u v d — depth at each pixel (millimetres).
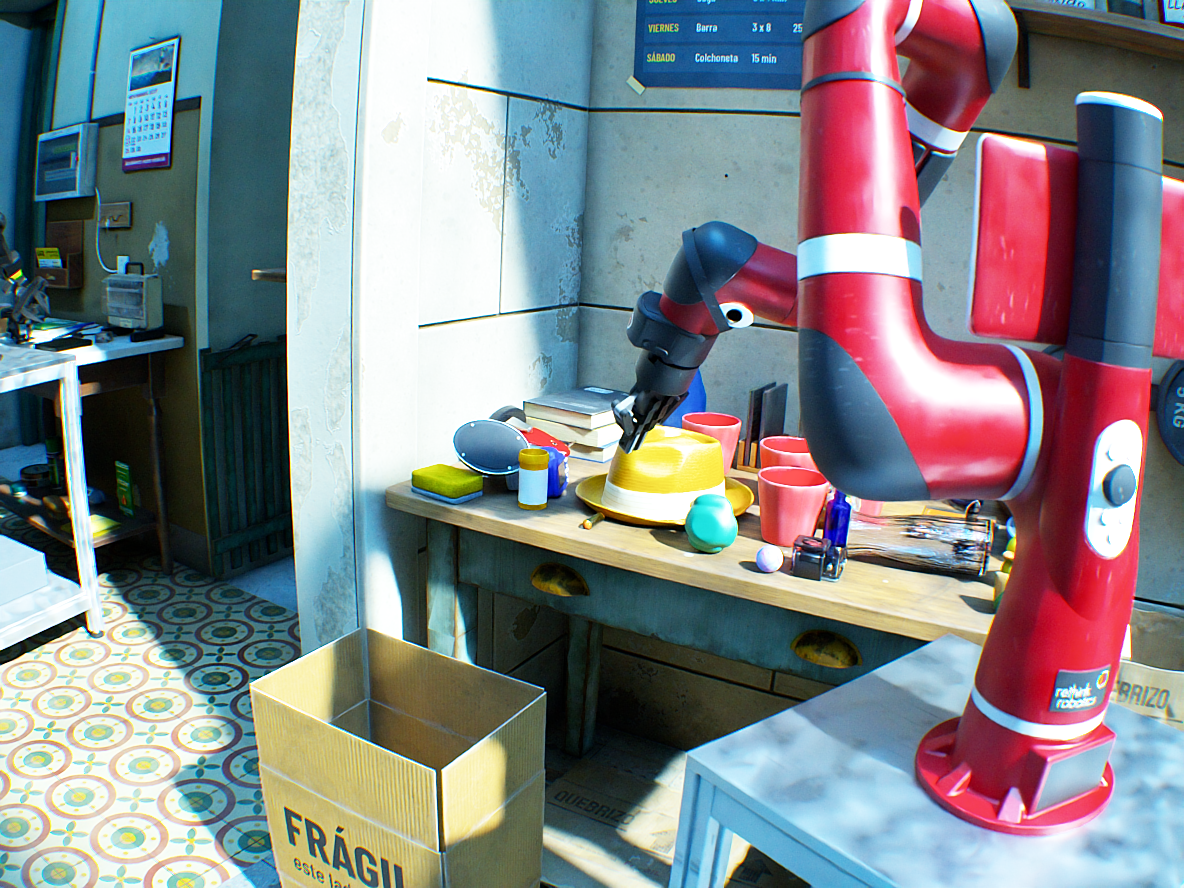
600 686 2208
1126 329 621
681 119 1823
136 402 2981
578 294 2015
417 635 1685
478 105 1597
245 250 2768
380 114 1366
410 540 1624
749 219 1797
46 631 2415
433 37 1455
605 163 1929
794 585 1192
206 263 2649
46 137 2948
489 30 1578
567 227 1929
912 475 707
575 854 1698
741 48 1722
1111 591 659
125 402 3020
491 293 1739
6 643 2085
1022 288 664
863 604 1137
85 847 1539
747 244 1052
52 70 2991
